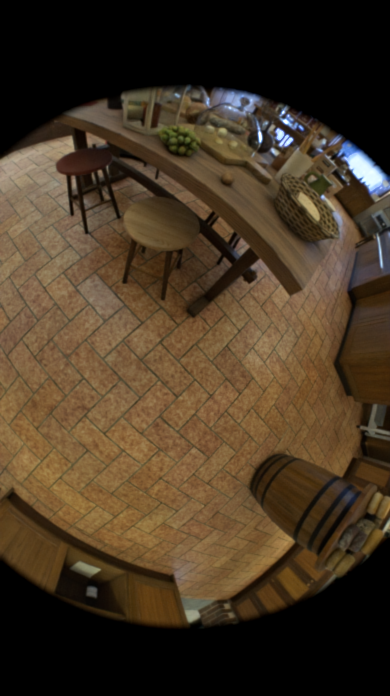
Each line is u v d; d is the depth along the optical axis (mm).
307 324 1337
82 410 828
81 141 466
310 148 885
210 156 270
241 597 880
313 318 1374
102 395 866
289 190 223
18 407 716
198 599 845
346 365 1264
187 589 839
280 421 1174
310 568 794
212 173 261
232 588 964
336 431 1425
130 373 915
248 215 270
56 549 495
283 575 905
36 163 729
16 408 711
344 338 1516
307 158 216
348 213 2511
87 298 873
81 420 822
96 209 903
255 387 1123
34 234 774
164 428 942
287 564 1007
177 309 1012
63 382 811
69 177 550
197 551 919
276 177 324
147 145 225
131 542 800
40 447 732
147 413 924
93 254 891
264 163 305
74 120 184
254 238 290
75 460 786
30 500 653
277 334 1213
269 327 1195
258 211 281
